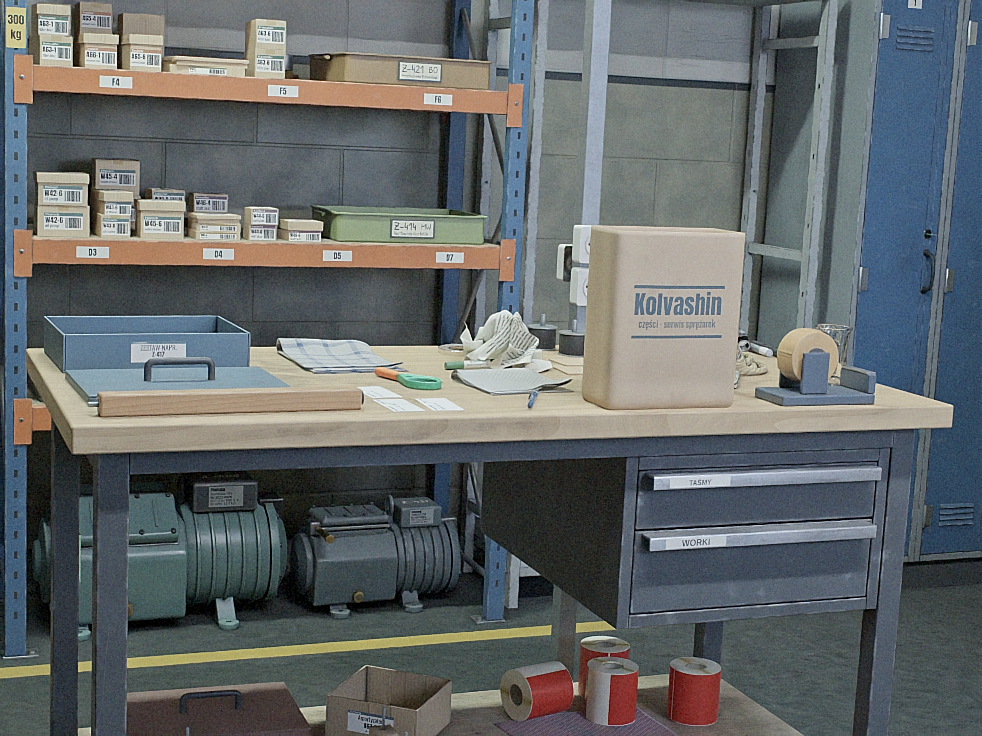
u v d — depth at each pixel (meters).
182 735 2.685
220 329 2.821
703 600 2.573
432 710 2.879
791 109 4.767
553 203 4.666
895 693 3.832
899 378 4.588
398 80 3.958
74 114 4.132
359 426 2.259
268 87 3.786
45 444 4.242
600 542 2.573
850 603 2.681
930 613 4.504
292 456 2.277
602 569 2.567
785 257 4.655
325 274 4.448
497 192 4.596
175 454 2.214
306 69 4.335
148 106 4.197
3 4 3.902
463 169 4.489
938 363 4.630
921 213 4.523
